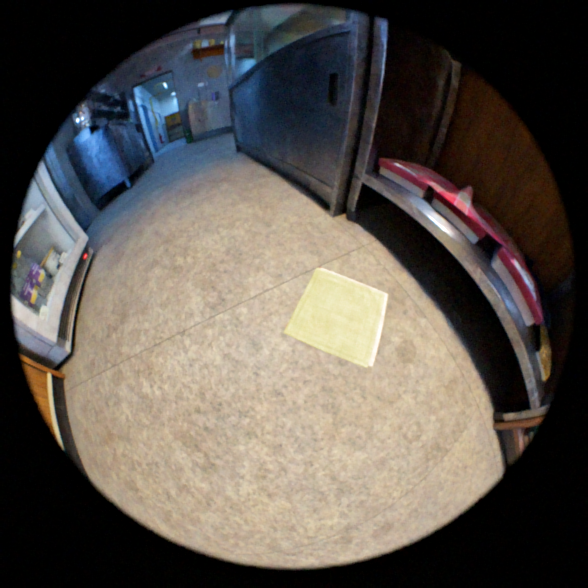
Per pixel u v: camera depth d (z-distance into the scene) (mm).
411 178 295
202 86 1440
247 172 772
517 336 116
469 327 307
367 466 170
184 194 680
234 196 614
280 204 565
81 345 241
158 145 3485
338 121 279
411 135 333
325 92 234
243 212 542
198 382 261
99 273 412
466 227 231
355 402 248
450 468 106
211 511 90
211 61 939
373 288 375
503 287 170
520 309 132
